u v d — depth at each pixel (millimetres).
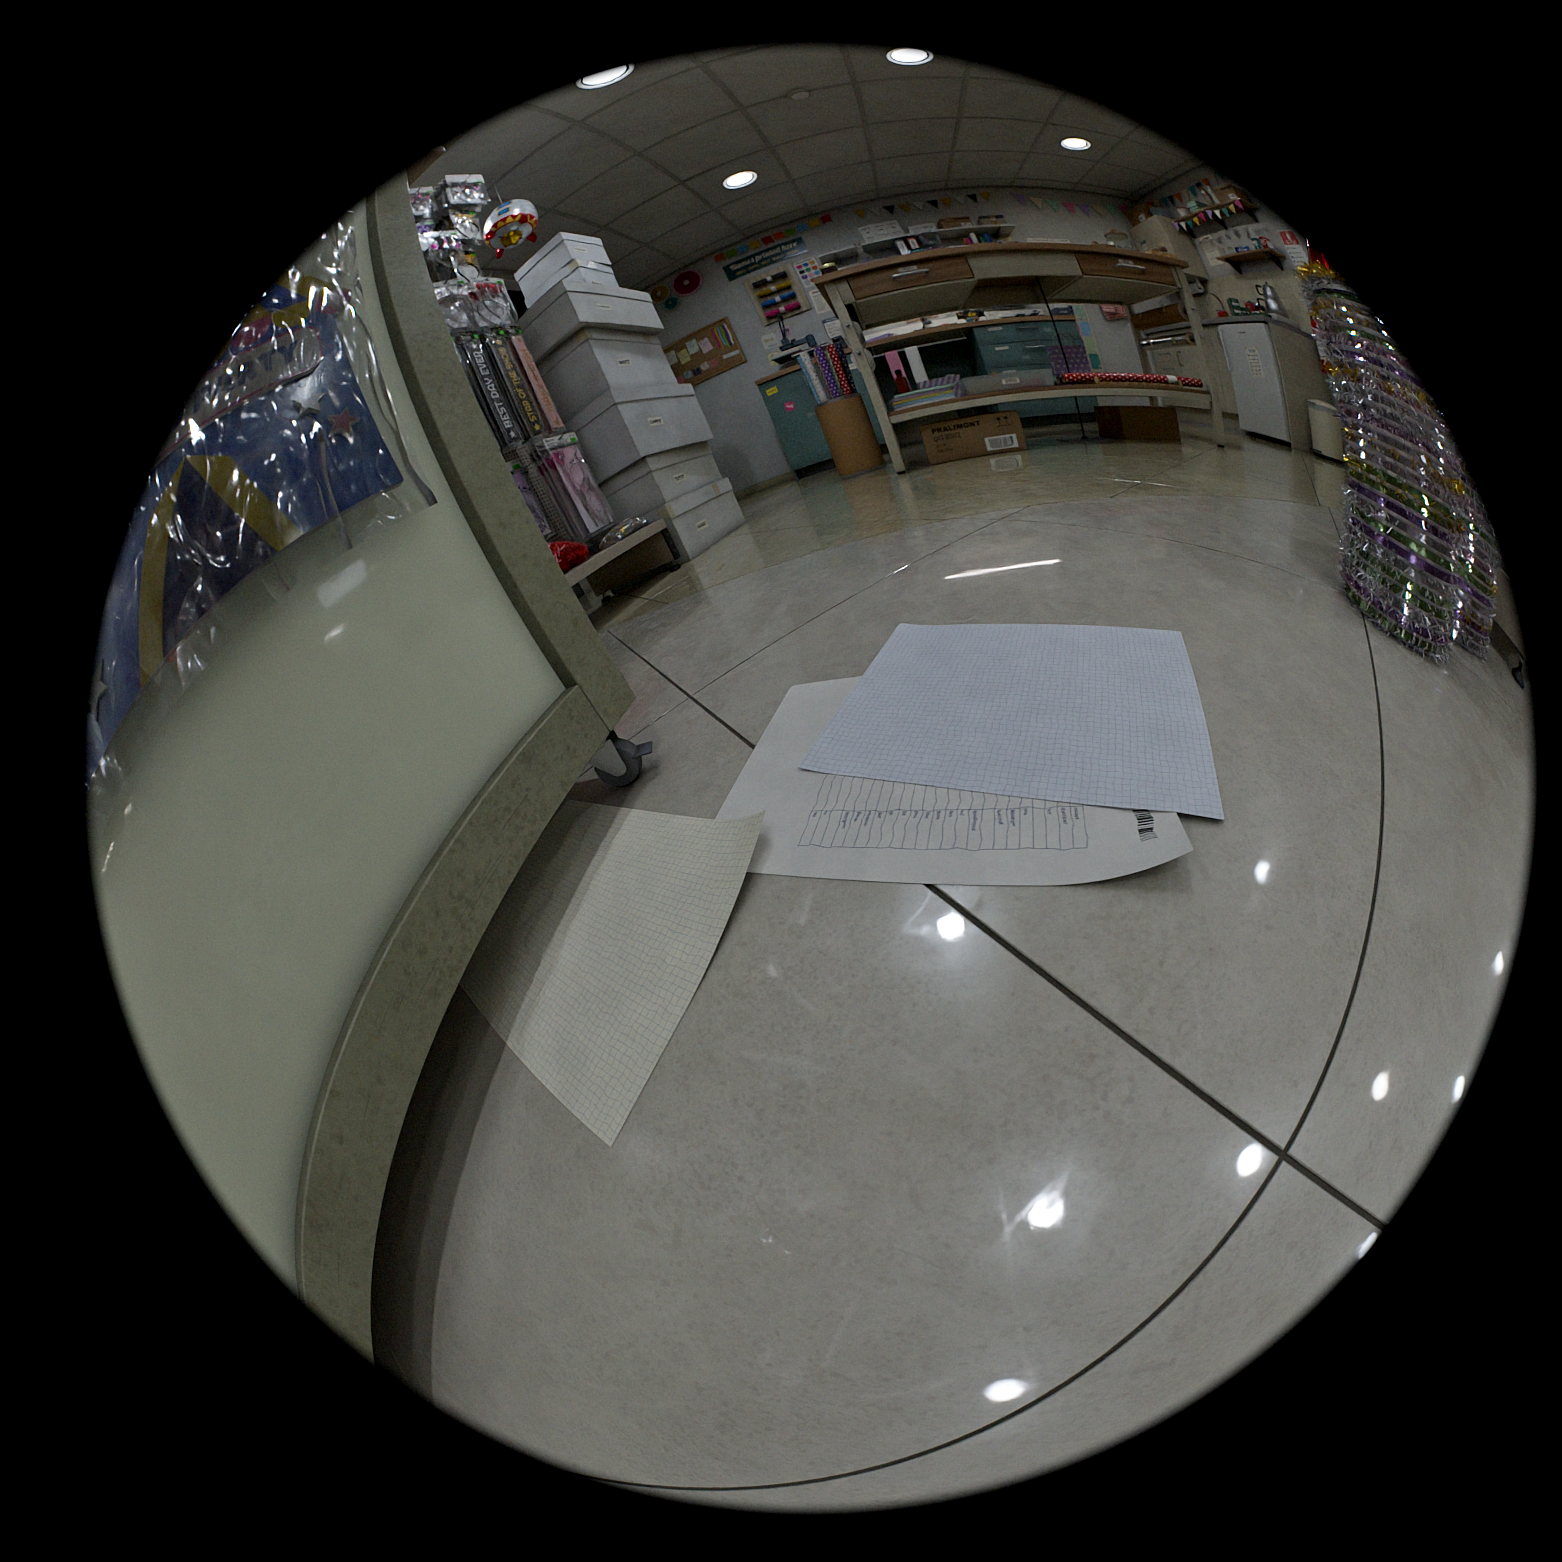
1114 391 1021
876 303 1063
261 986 81
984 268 806
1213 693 231
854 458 1858
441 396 170
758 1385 55
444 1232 110
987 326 1909
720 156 672
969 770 269
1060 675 302
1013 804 239
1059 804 225
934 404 1284
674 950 246
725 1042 194
